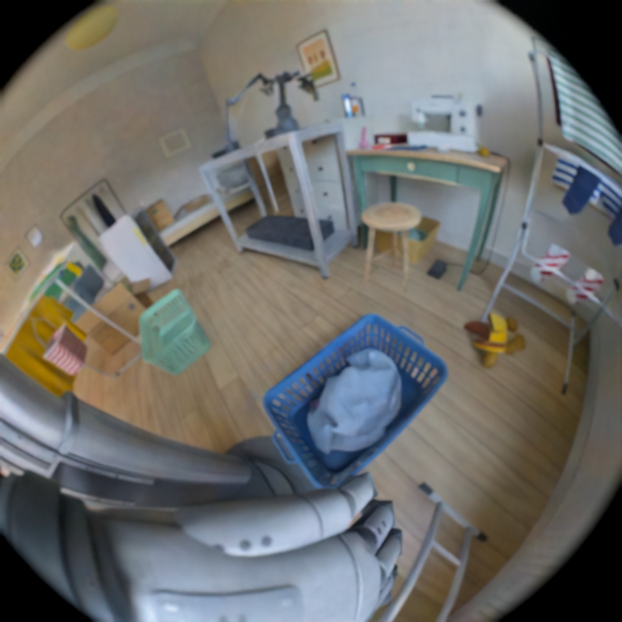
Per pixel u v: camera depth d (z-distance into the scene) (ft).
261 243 5.749
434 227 4.314
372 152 3.044
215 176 10.221
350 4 1.335
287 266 5.448
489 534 0.932
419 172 2.731
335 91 3.844
